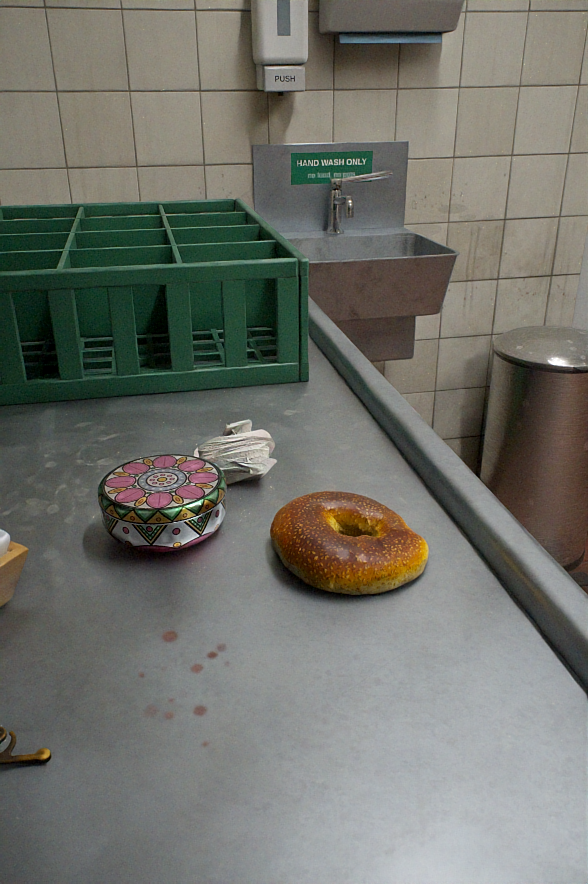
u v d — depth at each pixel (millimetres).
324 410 746
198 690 397
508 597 467
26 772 351
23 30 1556
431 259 1554
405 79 1741
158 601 467
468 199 1887
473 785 342
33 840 320
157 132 1682
